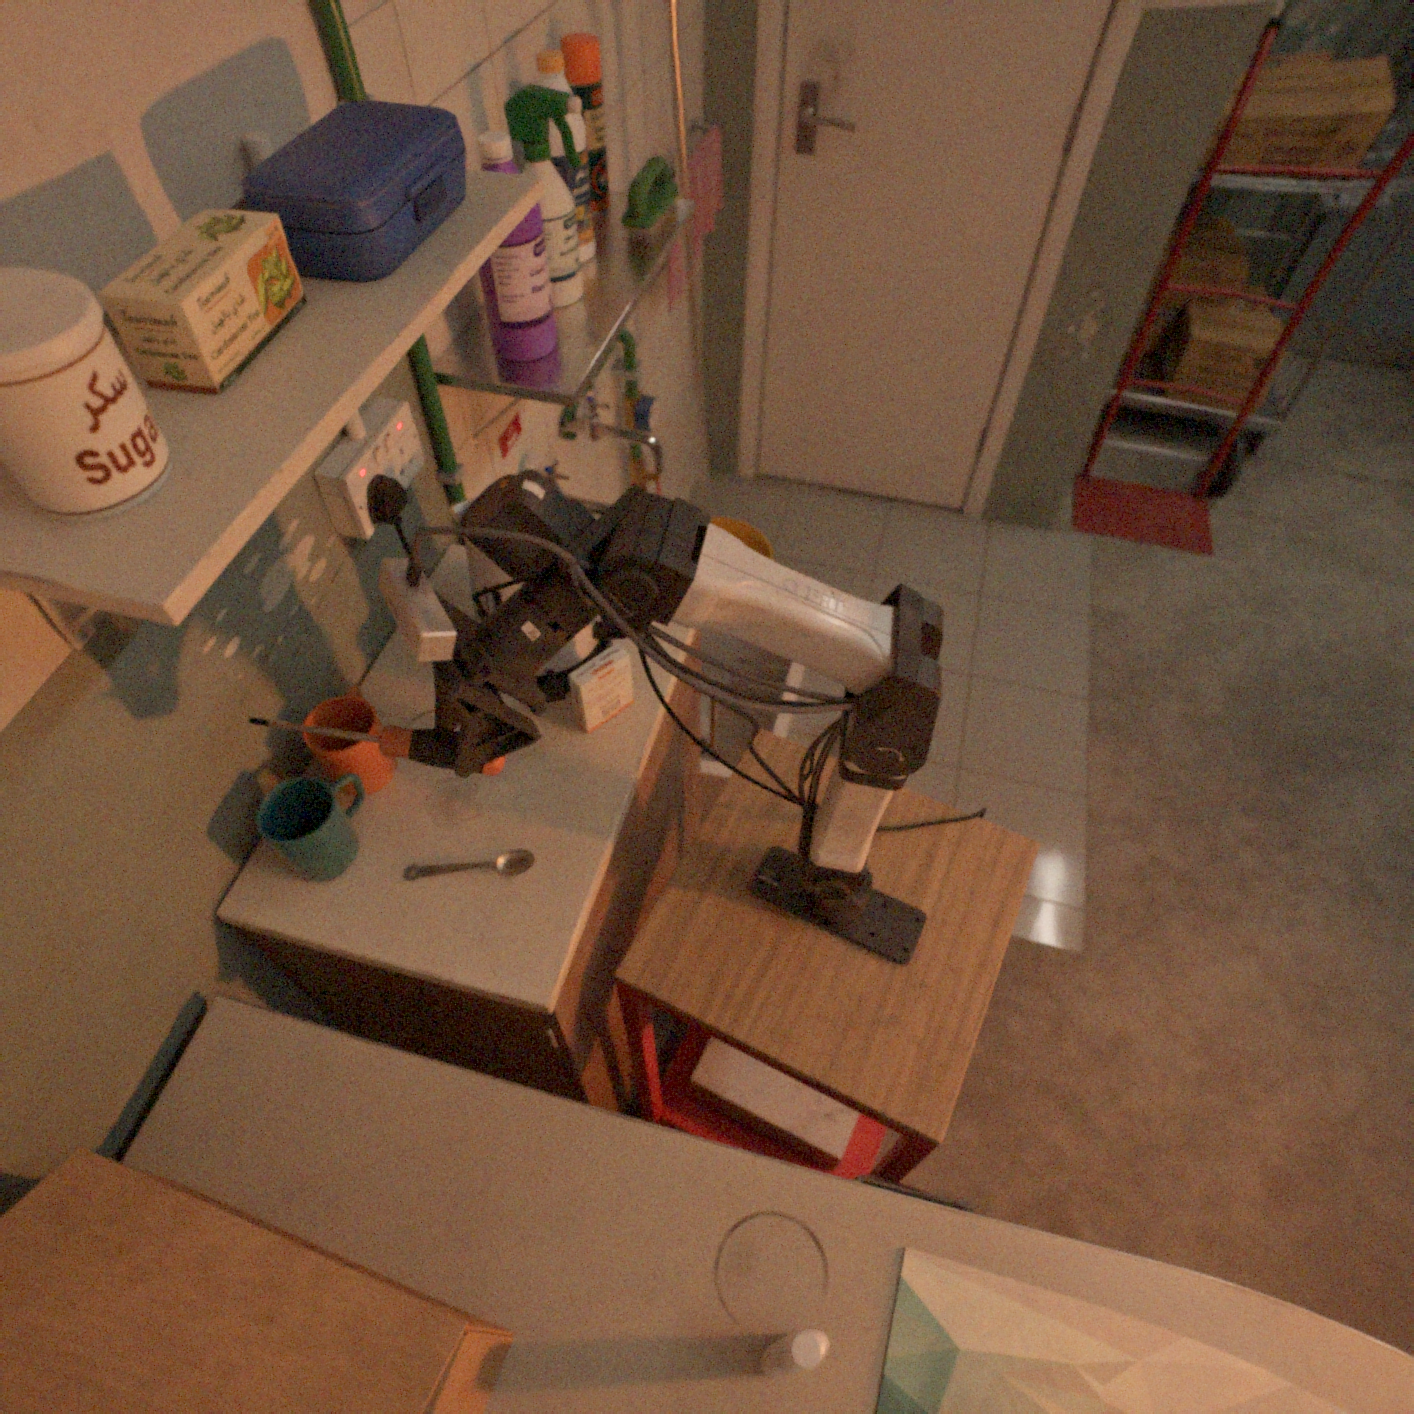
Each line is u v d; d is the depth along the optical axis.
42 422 0.484
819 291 2.280
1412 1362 0.768
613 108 1.499
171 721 0.828
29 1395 0.553
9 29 0.590
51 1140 0.787
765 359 2.470
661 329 2.067
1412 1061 1.745
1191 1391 0.741
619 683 1.064
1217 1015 1.797
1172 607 2.472
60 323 0.473
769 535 2.627
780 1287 0.784
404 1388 0.567
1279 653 2.379
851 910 0.971
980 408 2.418
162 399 0.615
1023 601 2.478
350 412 0.627
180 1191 0.652
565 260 1.165
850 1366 0.749
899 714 0.681
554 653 0.699
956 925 1.045
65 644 0.692
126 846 0.803
